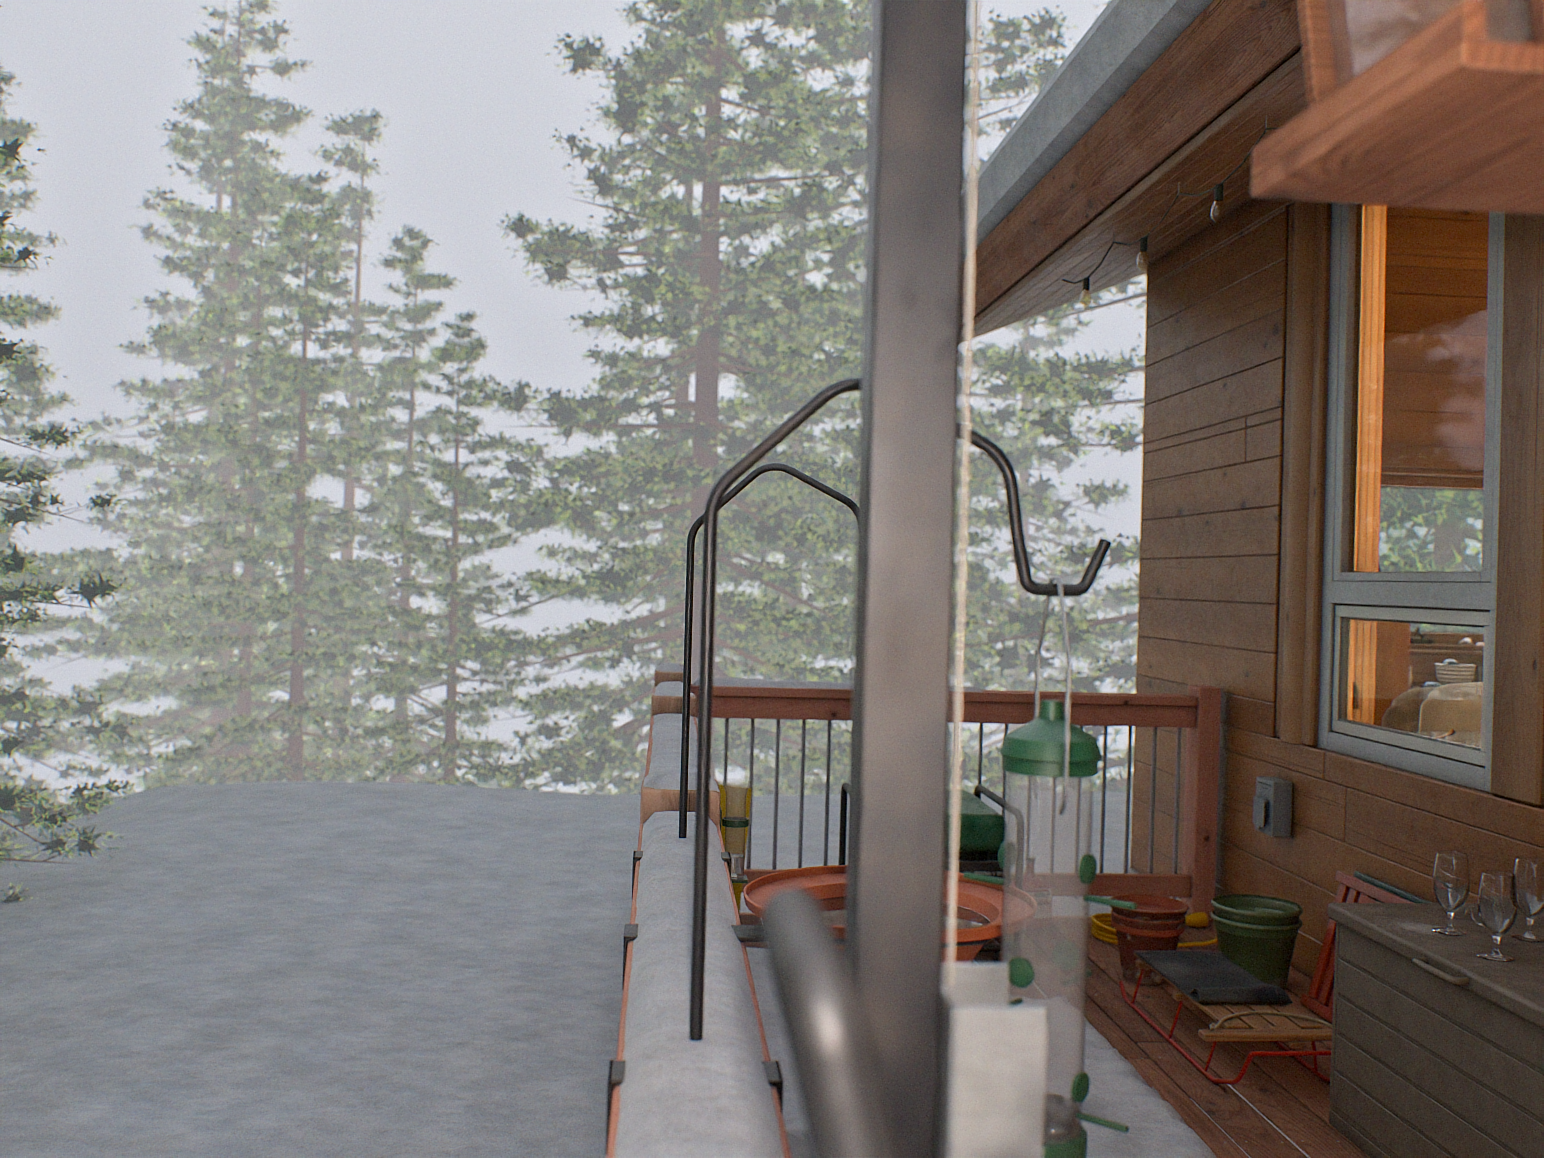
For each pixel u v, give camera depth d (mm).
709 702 1217
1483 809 3896
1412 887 4257
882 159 776
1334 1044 3531
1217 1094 3739
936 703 778
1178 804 5755
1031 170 4934
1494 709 3876
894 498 776
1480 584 4008
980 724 5698
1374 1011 3329
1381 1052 3290
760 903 1702
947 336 778
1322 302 4996
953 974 842
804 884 1821
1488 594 3967
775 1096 1178
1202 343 6104
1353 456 4871
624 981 1510
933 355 778
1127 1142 3208
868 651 776
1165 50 3700
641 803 2466
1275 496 5318
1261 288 5492
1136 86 3938
